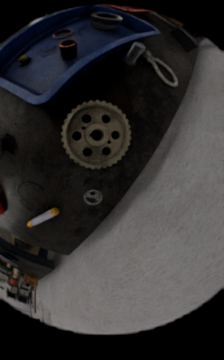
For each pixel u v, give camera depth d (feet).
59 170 0.517
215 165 0.324
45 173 0.503
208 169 0.364
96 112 0.421
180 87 0.475
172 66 0.390
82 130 0.437
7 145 0.380
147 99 0.481
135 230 0.627
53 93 0.244
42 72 0.285
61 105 0.405
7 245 0.773
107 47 0.194
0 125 0.326
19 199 0.507
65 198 0.581
